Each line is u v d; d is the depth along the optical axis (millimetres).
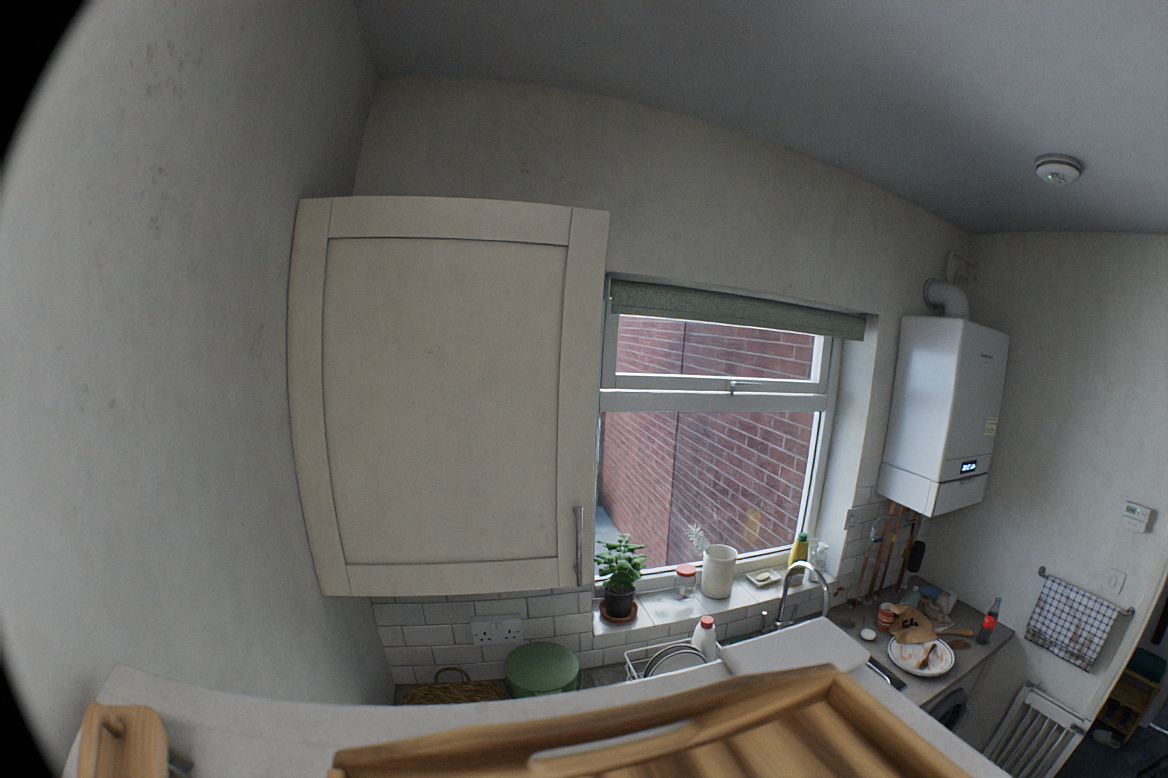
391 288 613
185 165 192
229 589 320
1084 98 501
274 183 403
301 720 154
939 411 1397
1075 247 1220
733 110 1007
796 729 220
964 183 1166
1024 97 604
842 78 766
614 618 1305
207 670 225
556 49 728
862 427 1587
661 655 1137
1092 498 1200
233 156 277
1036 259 1394
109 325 133
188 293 255
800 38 648
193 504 273
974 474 1518
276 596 445
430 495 706
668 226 1113
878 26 554
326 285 560
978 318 1690
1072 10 303
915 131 927
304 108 418
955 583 1766
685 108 1019
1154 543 933
